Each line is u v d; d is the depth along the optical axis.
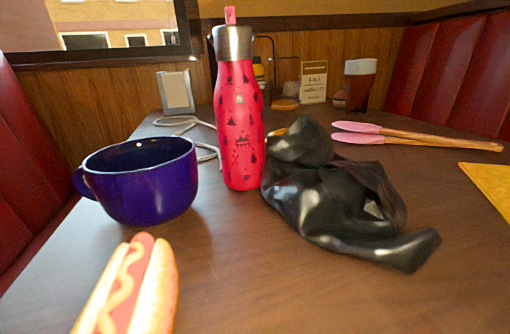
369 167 0.253
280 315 0.180
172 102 0.860
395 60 1.244
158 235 0.273
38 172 0.847
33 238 0.776
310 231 0.243
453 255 0.221
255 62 0.967
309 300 0.189
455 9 0.964
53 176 0.910
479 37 0.856
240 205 0.319
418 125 0.597
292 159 0.317
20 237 0.697
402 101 1.154
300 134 0.302
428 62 1.033
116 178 0.229
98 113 1.027
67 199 0.961
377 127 0.507
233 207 0.316
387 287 0.195
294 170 0.344
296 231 0.248
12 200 0.720
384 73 1.259
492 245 0.229
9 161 0.731
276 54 1.099
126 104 1.038
